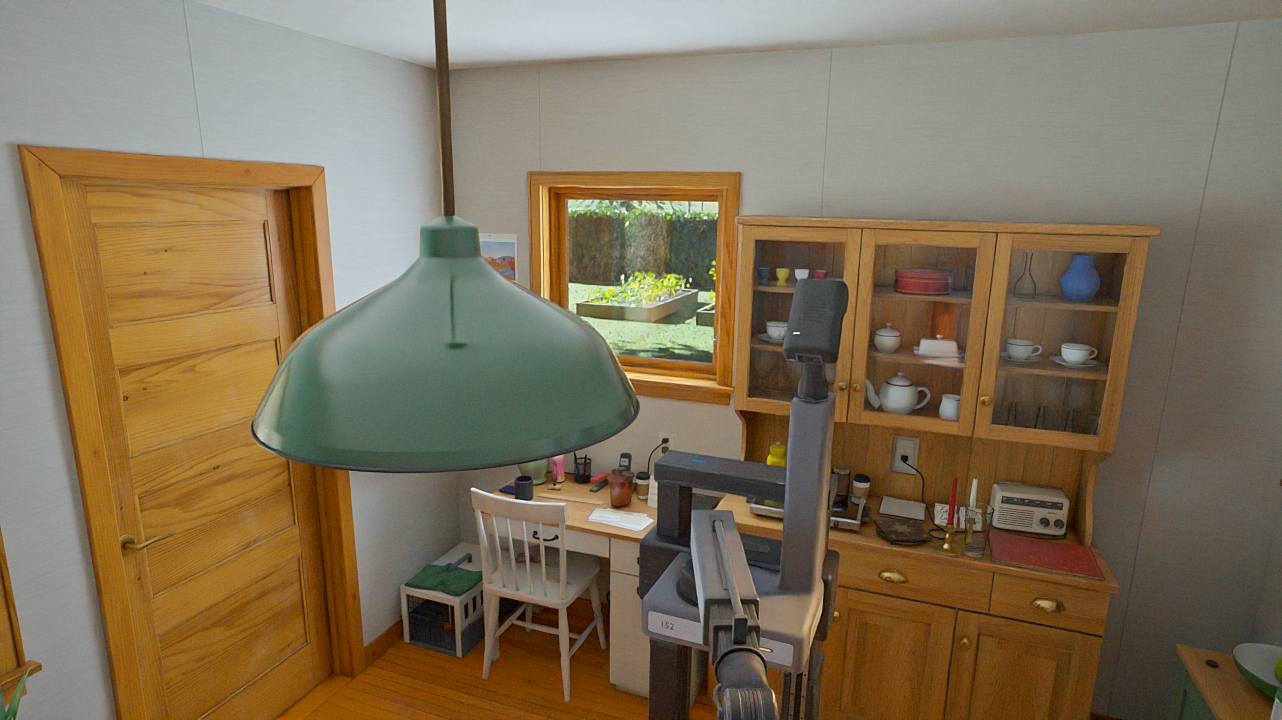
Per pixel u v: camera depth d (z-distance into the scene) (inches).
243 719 104.65
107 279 81.81
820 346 53.70
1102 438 90.03
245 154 92.57
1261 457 95.02
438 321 24.79
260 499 104.10
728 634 45.59
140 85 79.81
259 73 93.42
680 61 111.52
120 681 83.43
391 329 24.48
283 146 97.88
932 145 101.35
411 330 24.37
